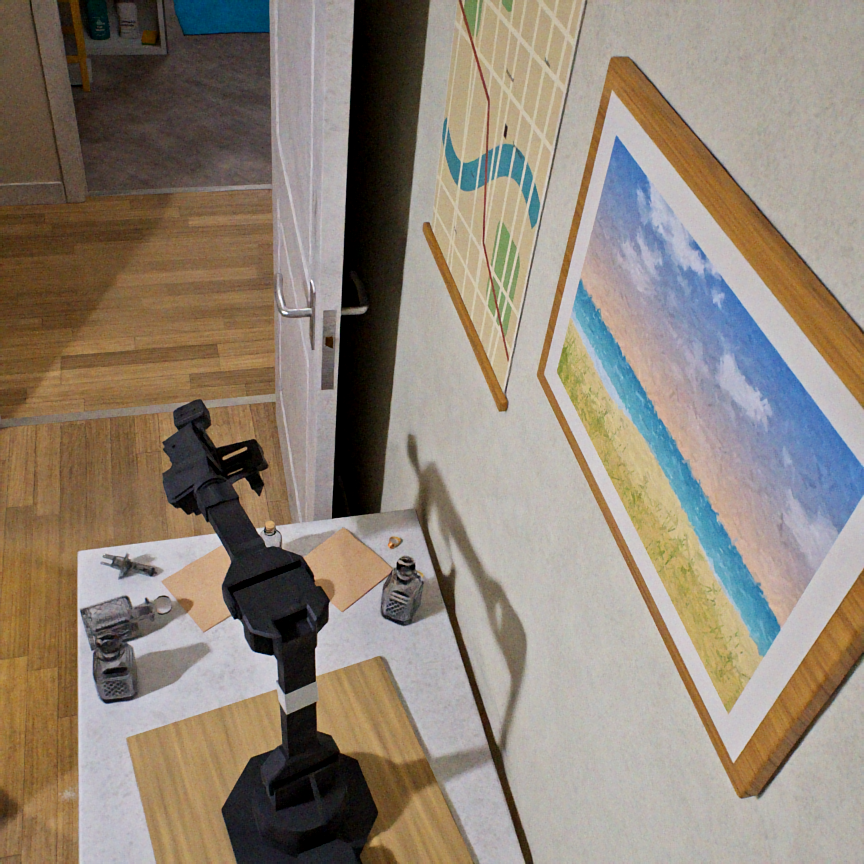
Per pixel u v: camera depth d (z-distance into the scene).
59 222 3.661
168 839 1.350
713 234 0.737
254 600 1.116
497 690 1.495
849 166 0.615
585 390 0.999
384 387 2.077
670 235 0.798
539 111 1.084
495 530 1.419
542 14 1.048
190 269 3.545
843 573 0.630
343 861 1.301
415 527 1.803
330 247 1.637
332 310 1.731
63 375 3.088
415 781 1.447
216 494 1.244
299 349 2.144
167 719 1.485
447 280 1.480
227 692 1.527
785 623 0.699
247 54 4.815
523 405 1.246
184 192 3.892
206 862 1.333
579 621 1.139
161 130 4.213
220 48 4.829
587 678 1.133
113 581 1.649
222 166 4.061
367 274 2.126
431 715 1.537
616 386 0.927
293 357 2.303
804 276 0.652
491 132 1.245
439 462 1.692
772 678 0.723
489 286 1.317
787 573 0.689
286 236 2.209
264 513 2.782
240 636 1.600
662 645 0.938
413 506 1.927
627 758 1.046
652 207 0.823
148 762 1.424
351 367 2.444
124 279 3.463
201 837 1.356
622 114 0.858
